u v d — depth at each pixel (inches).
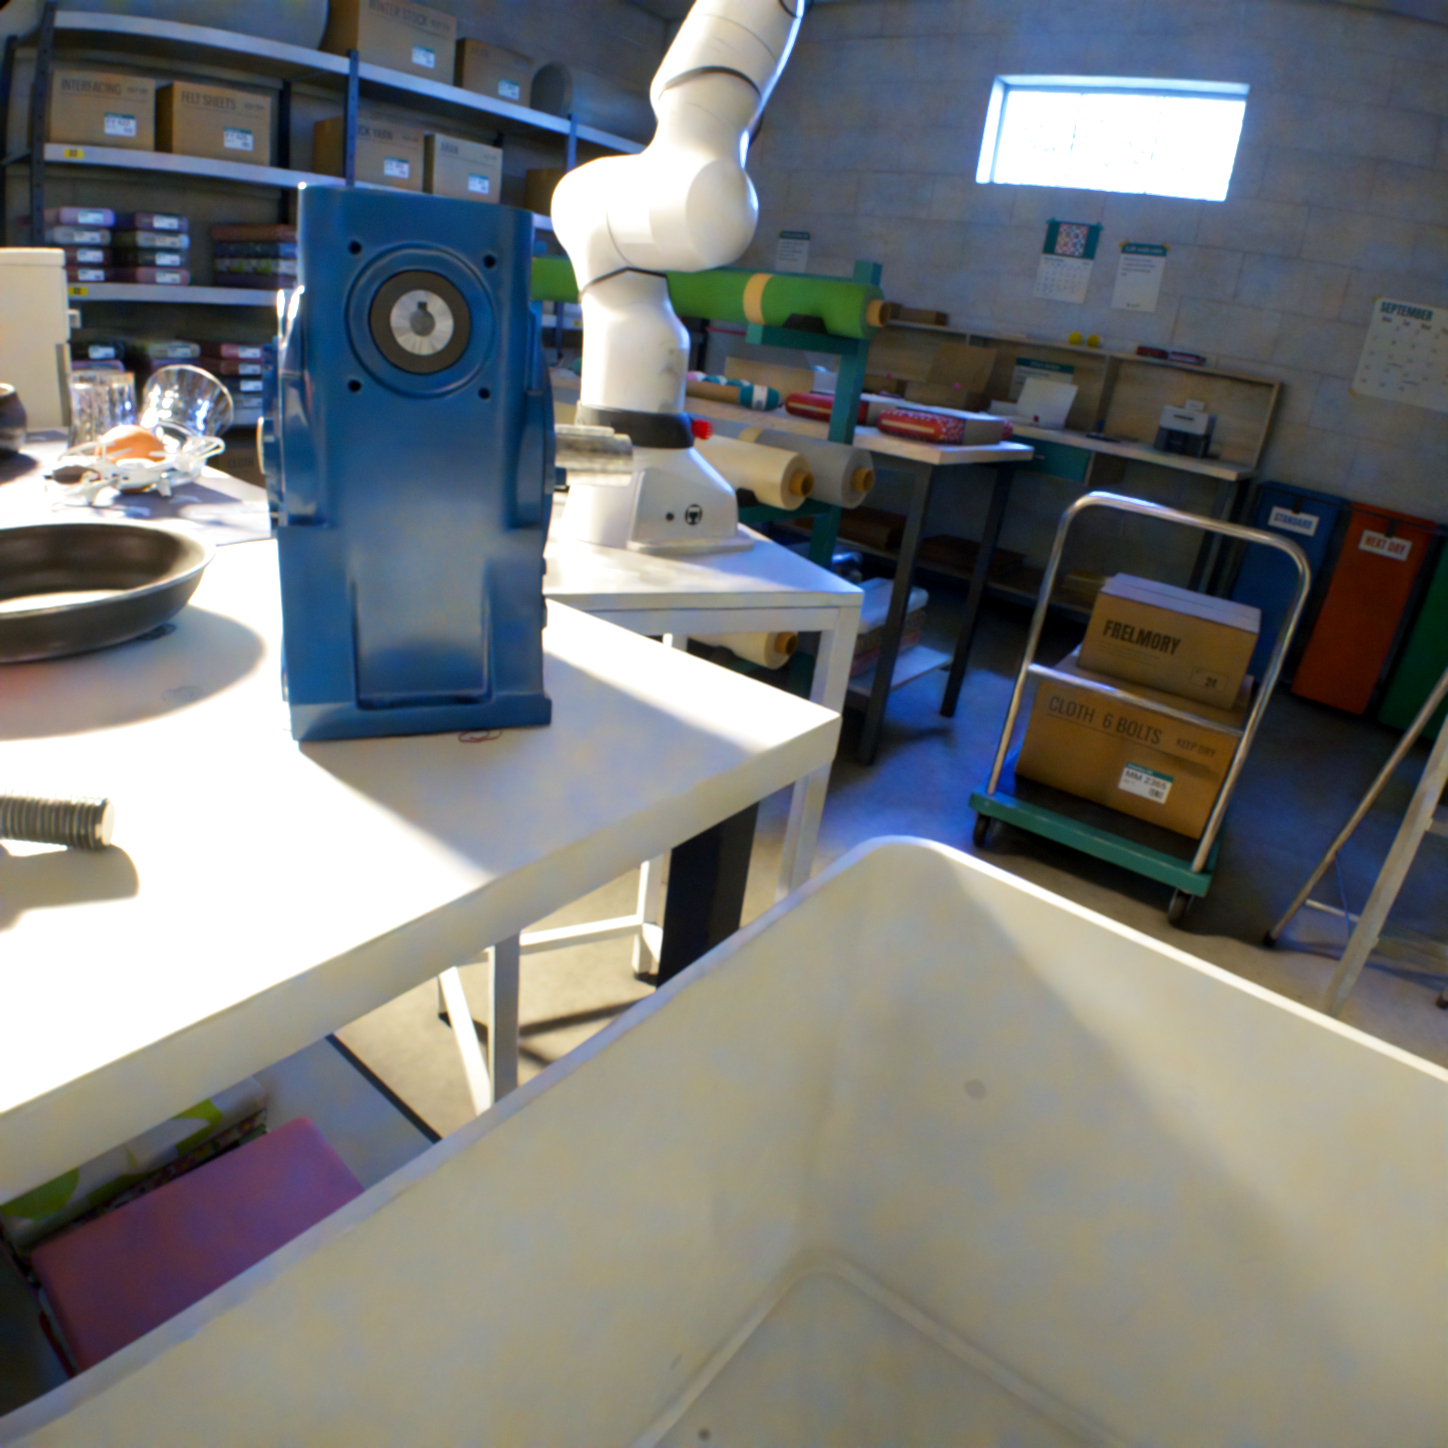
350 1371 9.64
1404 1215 13.84
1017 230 162.83
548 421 15.80
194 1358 7.73
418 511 14.91
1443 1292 13.55
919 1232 20.45
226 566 24.11
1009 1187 18.69
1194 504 157.61
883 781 97.43
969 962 18.18
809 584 35.65
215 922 10.86
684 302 85.21
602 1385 15.24
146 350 119.32
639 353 34.50
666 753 16.94
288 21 118.21
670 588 32.48
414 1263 10.06
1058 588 162.94
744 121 32.84
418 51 135.08
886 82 169.03
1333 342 136.79
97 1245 21.34
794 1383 19.17
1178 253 147.35
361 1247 9.25
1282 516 135.09
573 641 22.01
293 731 15.16
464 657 16.37
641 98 178.28
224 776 14.07
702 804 16.29
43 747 14.03
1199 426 137.90
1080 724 82.66
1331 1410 15.10
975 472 181.24
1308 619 150.82
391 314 13.43
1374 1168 14.06
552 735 17.02
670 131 31.23
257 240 131.20
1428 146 119.21
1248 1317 15.91
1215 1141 15.75
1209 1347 16.51
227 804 13.34
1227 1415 16.50
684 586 32.98
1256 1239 15.57
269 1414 8.73
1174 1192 16.42
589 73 167.93
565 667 20.34
